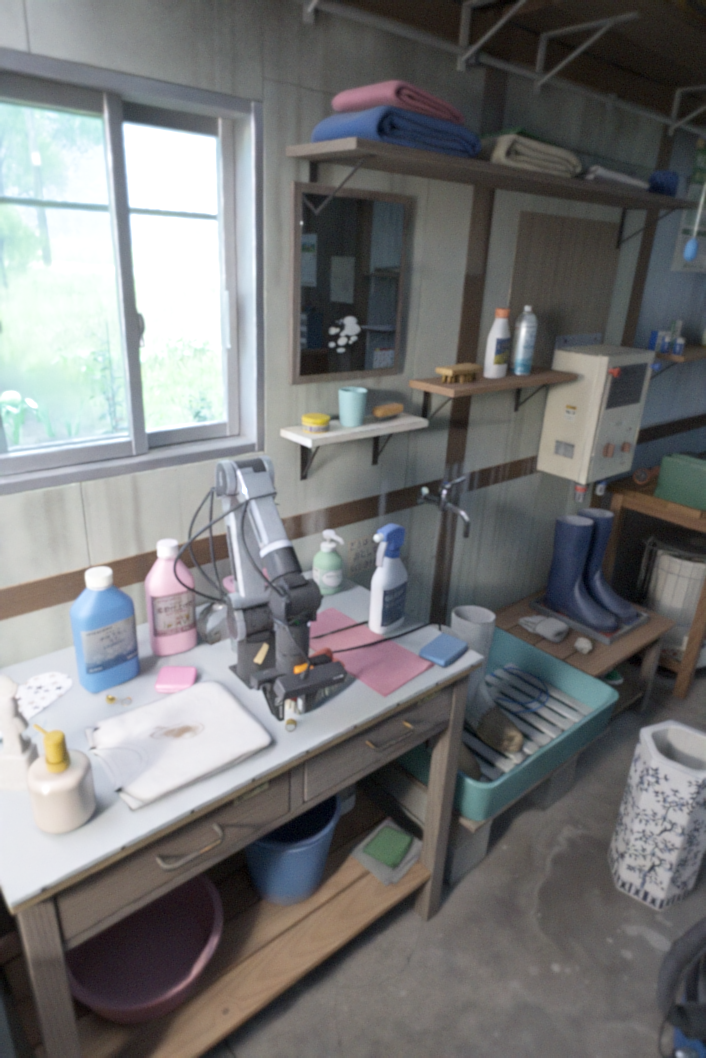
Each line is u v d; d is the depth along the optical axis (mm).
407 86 1255
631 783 1804
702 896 1834
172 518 1464
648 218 2294
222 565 1594
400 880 1632
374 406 1749
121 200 1215
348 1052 1437
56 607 1356
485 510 2230
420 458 1933
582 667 2132
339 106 1330
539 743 1902
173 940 1462
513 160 1486
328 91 1378
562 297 2121
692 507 2458
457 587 2269
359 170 1488
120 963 1410
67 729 1162
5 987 1502
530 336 1902
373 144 1229
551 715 2011
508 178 1539
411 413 1848
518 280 1956
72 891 946
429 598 2184
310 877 1530
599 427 2128
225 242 1412
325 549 1631
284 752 1133
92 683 1244
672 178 2042
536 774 1770
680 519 2524
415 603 2144
